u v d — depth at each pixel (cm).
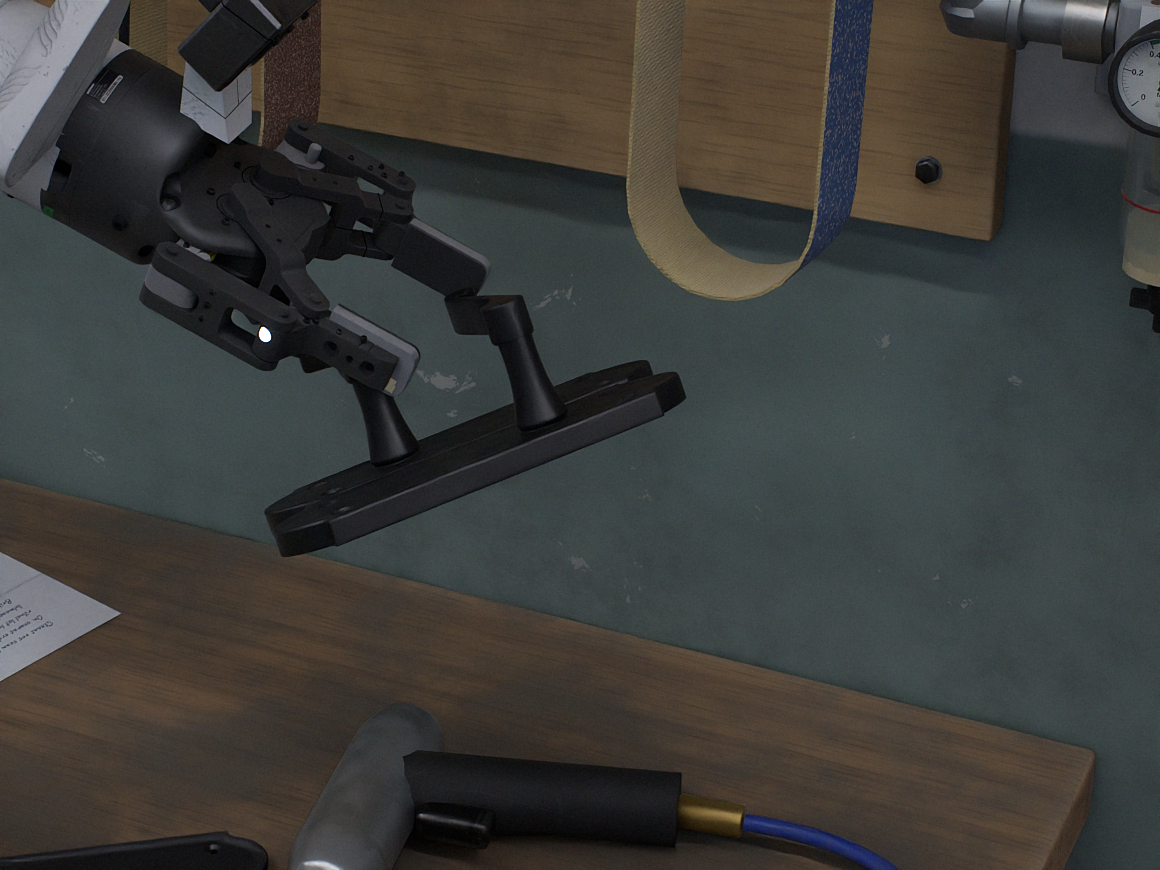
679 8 107.2
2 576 135.9
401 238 104.0
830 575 124.9
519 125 118.5
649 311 122.5
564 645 130.2
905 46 108.6
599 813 114.0
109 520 141.2
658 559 128.9
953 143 109.6
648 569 129.5
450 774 114.5
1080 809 121.1
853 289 117.2
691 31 112.5
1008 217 112.3
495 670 128.2
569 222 122.1
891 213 112.4
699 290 106.6
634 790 114.1
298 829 116.8
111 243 99.9
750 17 111.0
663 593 129.8
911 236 114.7
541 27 115.7
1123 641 119.5
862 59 104.5
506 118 118.6
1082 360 113.9
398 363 97.0
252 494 138.7
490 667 128.4
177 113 98.4
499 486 131.2
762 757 121.7
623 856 115.1
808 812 117.9
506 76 117.6
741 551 126.5
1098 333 113.0
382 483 95.7
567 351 125.6
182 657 129.3
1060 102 108.9
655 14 104.9
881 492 121.5
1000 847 115.6
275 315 94.9
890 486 121.2
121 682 127.3
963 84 108.2
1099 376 113.9
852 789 119.5
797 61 111.0
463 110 119.4
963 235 111.4
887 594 124.0
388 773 113.8
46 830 116.8
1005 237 112.8
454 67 118.6
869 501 122.0
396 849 112.1
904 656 125.2
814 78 111.0
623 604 131.2
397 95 120.6
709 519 126.5
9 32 98.6
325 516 93.1
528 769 114.9
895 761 121.4
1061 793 119.2
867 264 116.3
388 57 119.9
